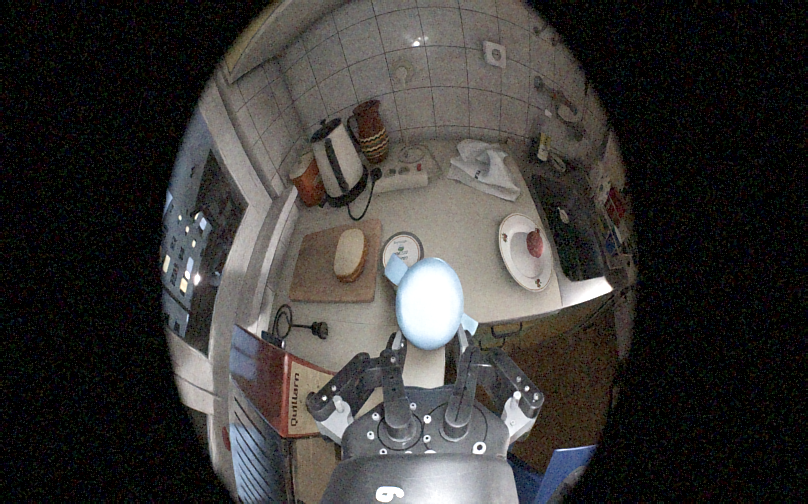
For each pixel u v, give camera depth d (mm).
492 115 502
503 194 452
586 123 217
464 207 469
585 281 270
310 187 569
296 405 168
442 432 60
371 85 488
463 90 461
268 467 101
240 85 169
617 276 181
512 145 557
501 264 379
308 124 586
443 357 332
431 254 432
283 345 236
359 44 346
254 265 399
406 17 262
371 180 538
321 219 584
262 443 119
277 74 323
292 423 151
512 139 536
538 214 405
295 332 425
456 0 167
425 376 325
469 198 479
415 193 527
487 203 459
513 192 448
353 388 98
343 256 430
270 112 370
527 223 383
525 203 432
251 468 91
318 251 497
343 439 60
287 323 443
